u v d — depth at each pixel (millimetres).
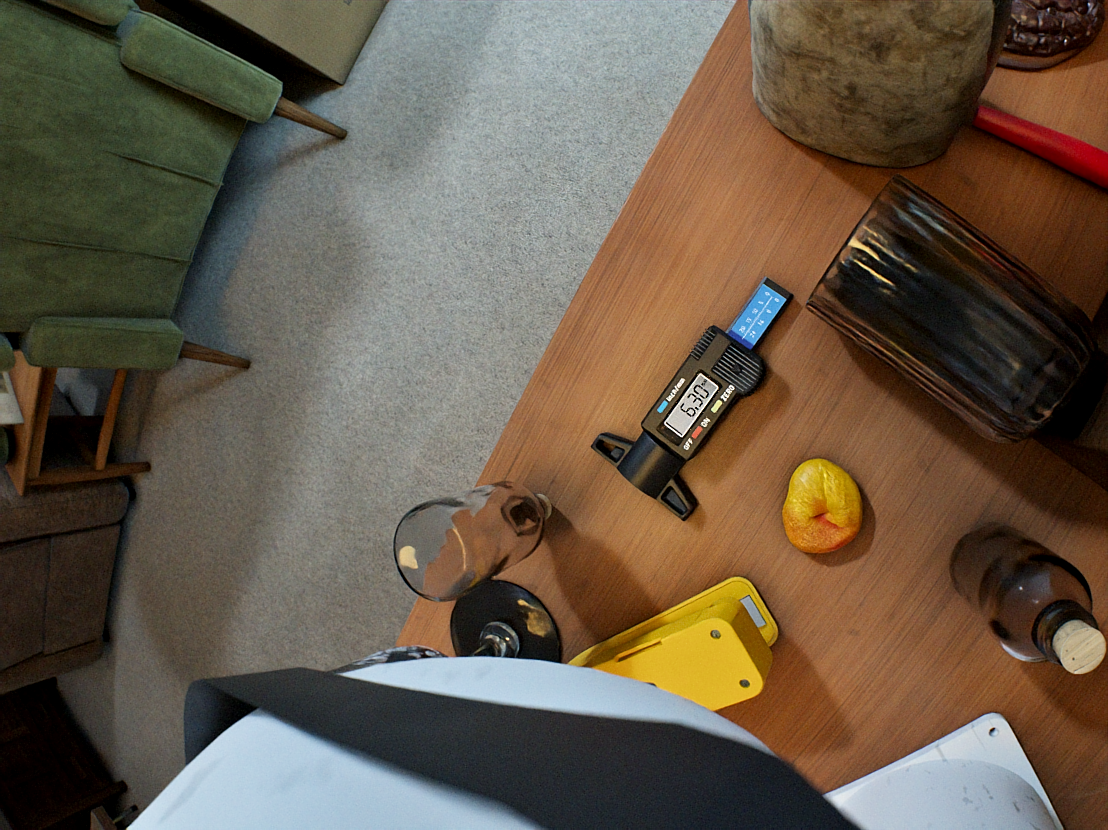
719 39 265
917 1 130
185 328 1547
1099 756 204
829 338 252
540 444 304
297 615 1401
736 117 264
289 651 1421
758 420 265
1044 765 215
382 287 1270
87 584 1583
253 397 1435
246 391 1445
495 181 1162
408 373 1248
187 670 1615
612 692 52
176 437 1574
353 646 1334
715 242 270
